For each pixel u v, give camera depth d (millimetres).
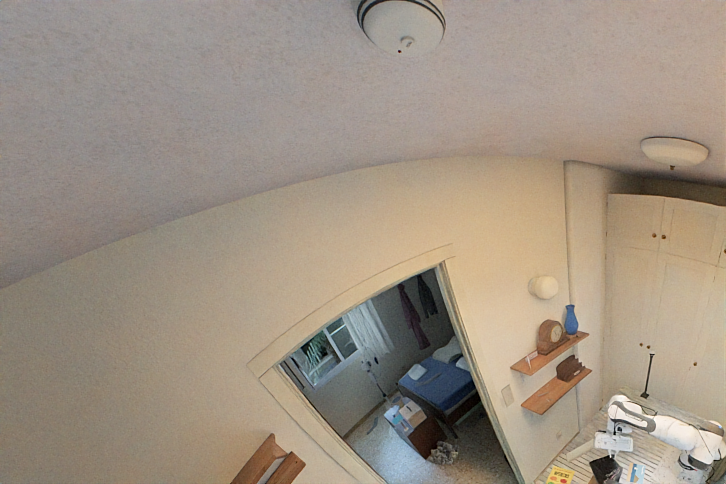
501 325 1239
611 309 1975
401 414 2313
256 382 334
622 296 1824
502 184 659
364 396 2925
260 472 356
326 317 465
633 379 2481
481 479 2535
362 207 332
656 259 1438
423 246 622
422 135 218
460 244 745
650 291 1671
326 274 383
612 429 1240
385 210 400
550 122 309
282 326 342
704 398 2193
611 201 1185
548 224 1025
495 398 1495
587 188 959
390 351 2974
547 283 1165
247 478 338
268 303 266
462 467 2613
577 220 1097
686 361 2001
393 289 2430
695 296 1530
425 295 2867
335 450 725
